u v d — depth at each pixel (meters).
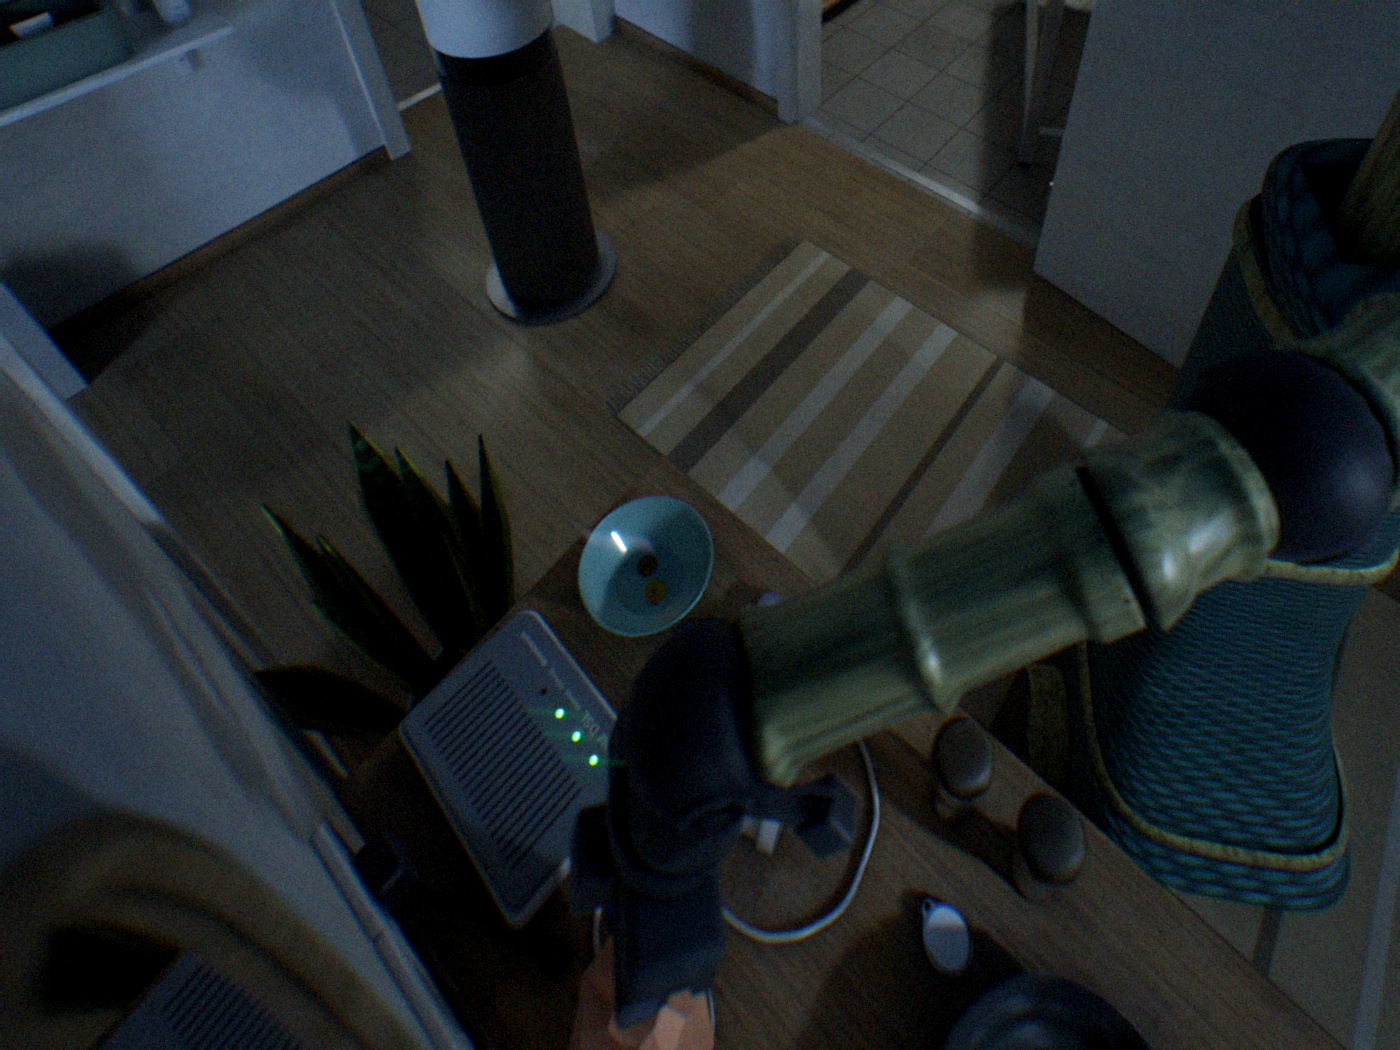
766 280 2.254
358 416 1.927
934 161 2.632
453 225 2.373
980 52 3.078
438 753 0.788
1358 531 0.417
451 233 2.351
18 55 1.629
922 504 1.805
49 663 0.351
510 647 0.855
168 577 0.948
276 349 2.055
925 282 2.270
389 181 2.496
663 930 0.436
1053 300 2.235
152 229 2.115
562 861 0.741
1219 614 1.152
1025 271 2.308
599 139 2.664
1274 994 0.717
